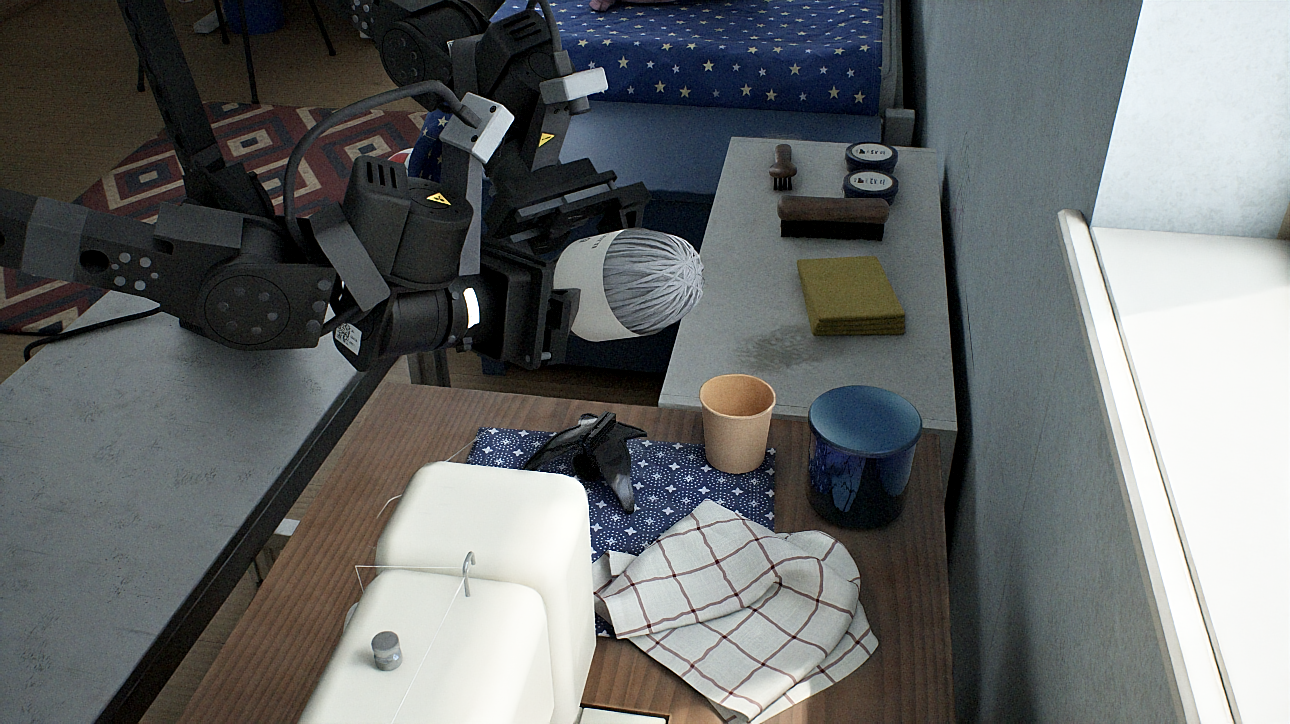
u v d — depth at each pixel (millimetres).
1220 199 729
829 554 836
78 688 928
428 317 723
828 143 1807
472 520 580
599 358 2291
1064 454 770
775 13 2589
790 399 1257
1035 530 843
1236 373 615
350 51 3987
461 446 975
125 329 1368
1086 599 677
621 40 2424
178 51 1194
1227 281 693
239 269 662
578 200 896
